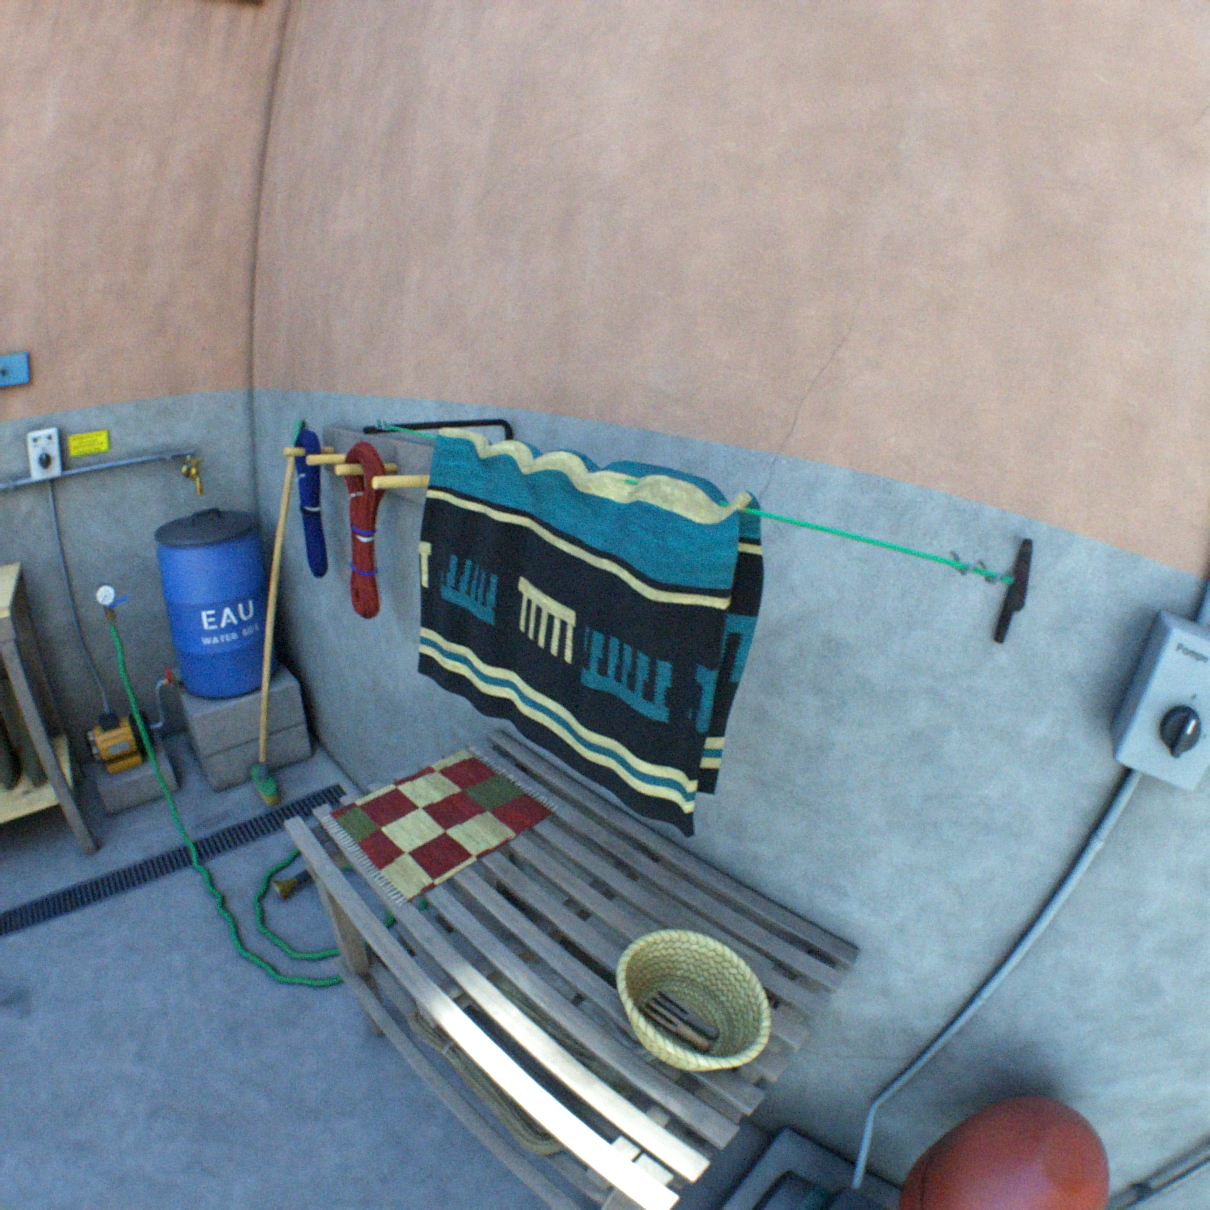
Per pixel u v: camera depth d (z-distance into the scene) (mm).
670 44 572
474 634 682
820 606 665
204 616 1659
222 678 1760
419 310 1079
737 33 509
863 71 436
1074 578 452
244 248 1690
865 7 397
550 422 901
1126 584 413
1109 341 372
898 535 579
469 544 653
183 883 1404
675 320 705
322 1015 1130
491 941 708
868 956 696
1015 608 292
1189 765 335
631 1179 411
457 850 855
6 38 677
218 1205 611
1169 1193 292
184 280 1578
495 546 619
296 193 1415
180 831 1502
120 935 1163
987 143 385
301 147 1353
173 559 1581
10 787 1268
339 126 1181
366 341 1248
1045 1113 396
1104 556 425
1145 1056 388
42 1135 566
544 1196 622
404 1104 954
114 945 1126
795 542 670
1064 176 345
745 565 473
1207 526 341
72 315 1327
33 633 1450
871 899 681
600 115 682
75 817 1335
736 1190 743
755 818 796
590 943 719
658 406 757
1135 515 394
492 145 838
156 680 1952
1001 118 363
